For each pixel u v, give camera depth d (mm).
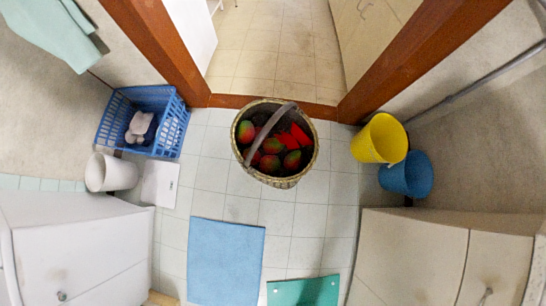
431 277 237
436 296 192
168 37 429
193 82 690
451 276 181
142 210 614
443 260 224
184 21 563
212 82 959
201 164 824
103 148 667
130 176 711
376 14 501
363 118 779
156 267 660
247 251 709
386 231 495
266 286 655
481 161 329
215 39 950
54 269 143
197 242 710
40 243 129
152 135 839
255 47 1047
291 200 787
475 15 115
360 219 761
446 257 219
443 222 280
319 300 629
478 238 152
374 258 513
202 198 779
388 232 482
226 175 813
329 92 956
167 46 440
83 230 280
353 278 603
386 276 409
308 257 710
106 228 377
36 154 268
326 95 949
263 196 790
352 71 797
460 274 160
